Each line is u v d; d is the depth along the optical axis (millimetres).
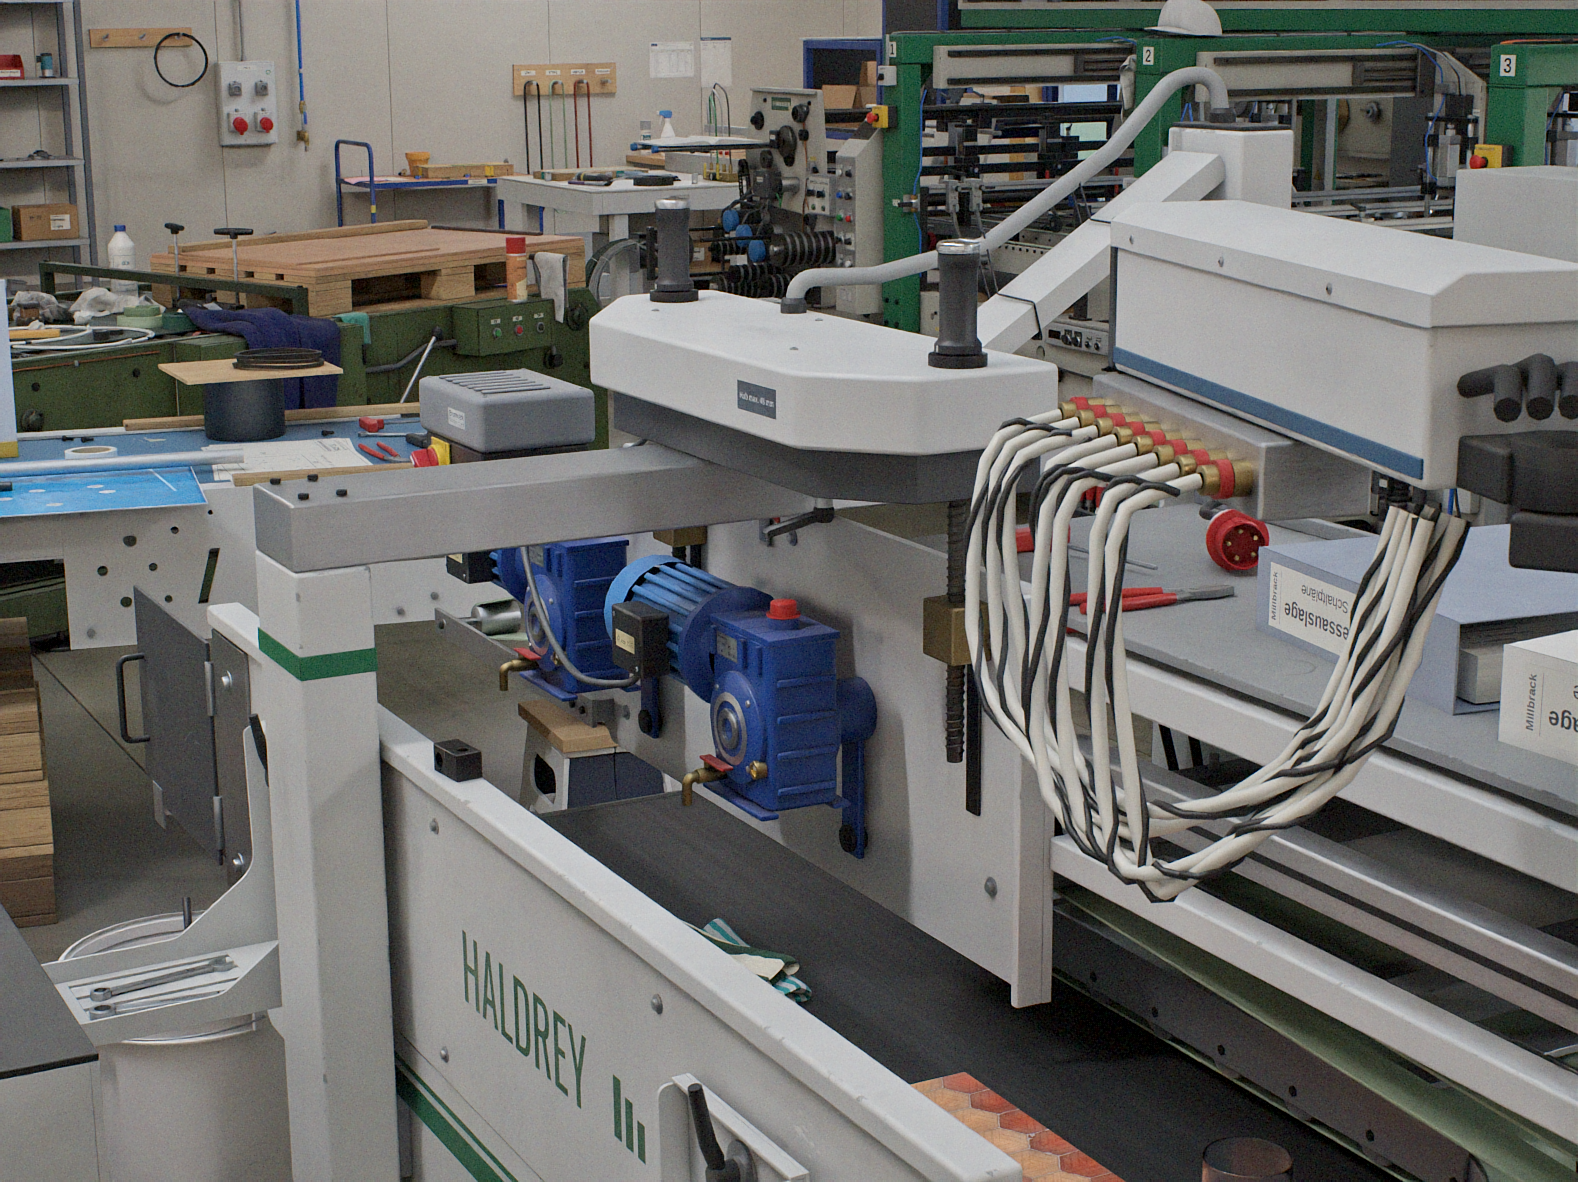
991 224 9893
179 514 4813
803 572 2869
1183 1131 2379
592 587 3119
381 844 2590
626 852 3176
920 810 2694
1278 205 2972
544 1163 2325
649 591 2894
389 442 5355
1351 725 1399
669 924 2050
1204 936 2267
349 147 14309
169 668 3357
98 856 5288
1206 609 2442
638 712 3336
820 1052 1798
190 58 13781
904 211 8773
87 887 5101
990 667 2533
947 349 2449
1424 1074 2250
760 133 9806
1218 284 1612
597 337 2851
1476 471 1336
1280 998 2320
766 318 2850
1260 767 2801
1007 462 1726
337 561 2510
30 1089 2432
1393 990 2087
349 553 2514
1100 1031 2612
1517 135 6129
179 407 7182
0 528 4714
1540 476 1294
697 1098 1862
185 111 13827
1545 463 1291
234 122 13819
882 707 2742
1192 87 7643
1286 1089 2349
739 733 2688
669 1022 2026
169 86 13758
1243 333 1578
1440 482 1357
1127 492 1555
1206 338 1637
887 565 2695
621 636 2836
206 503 4664
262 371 5388
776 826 3008
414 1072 2649
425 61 14419
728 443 2641
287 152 14145
